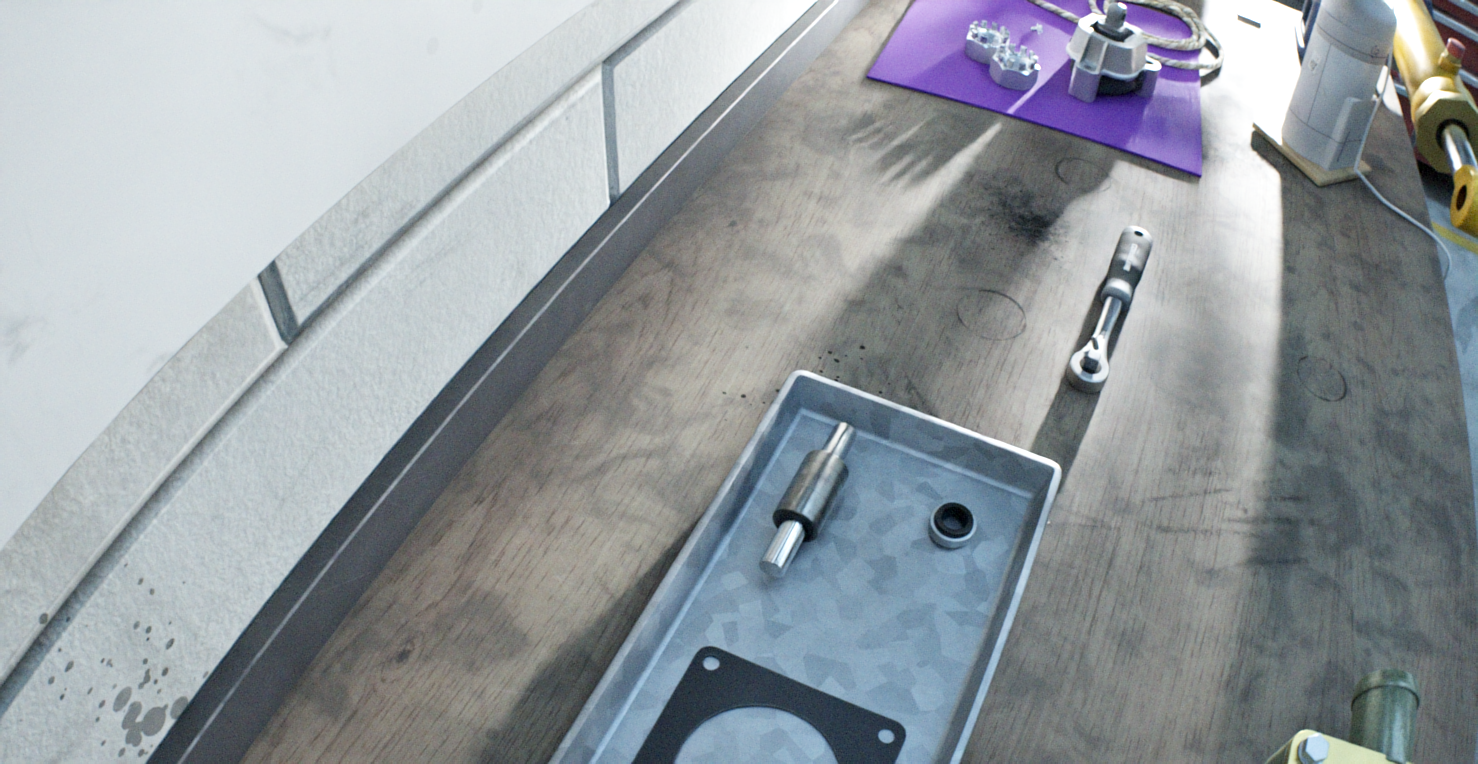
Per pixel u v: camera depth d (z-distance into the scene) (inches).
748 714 20.55
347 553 21.13
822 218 32.13
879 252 31.03
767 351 27.98
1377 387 27.66
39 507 13.06
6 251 10.44
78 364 12.39
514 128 23.11
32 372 11.53
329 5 14.80
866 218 32.20
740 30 33.40
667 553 23.44
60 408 12.26
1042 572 23.15
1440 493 24.63
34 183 10.54
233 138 14.01
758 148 34.82
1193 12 44.79
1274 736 19.80
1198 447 25.86
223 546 18.05
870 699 20.81
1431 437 26.20
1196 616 22.18
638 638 20.64
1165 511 24.37
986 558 23.30
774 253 30.86
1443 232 95.41
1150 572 23.09
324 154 16.24
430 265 21.97
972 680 20.75
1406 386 27.74
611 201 29.60
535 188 25.06
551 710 20.59
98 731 15.39
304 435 19.63
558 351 27.84
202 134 13.33
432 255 21.91
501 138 22.76
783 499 23.24
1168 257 31.54
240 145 14.22
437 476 23.87
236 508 18.15
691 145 31.42
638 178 30.41
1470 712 19.52
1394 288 31.29
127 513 15.19
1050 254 31.31
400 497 22.56
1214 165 35.82
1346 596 22.35
